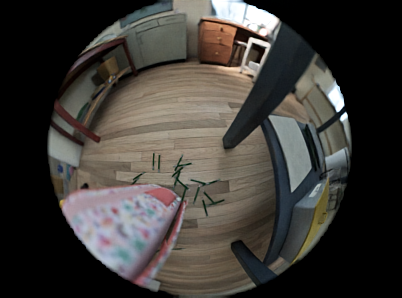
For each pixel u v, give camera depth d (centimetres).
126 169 36.4
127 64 58.8
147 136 43.7
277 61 5.4
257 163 41.0
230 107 54.0
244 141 45.2
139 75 78.3
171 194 24.0
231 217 31.0
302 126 24.3
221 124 48.3
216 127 47.5
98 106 57.1
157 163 38.9
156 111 50.3
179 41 51.8
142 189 18.7
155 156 40.0
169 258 18.3
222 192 35.6
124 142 41.7
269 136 19.3
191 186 36.2
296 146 18.1
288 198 12.9
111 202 7.0
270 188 35.8
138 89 62.0
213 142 44.0
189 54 100.0
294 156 16.7
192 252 22.1
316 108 58.2
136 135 43.7
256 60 92.9
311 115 82.5
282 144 17.8
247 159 41.6
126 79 79.1
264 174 38.8
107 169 34.6
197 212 32.0
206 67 82.1
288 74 5.5
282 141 18.1
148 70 83.4
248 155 42.4
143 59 63.9
